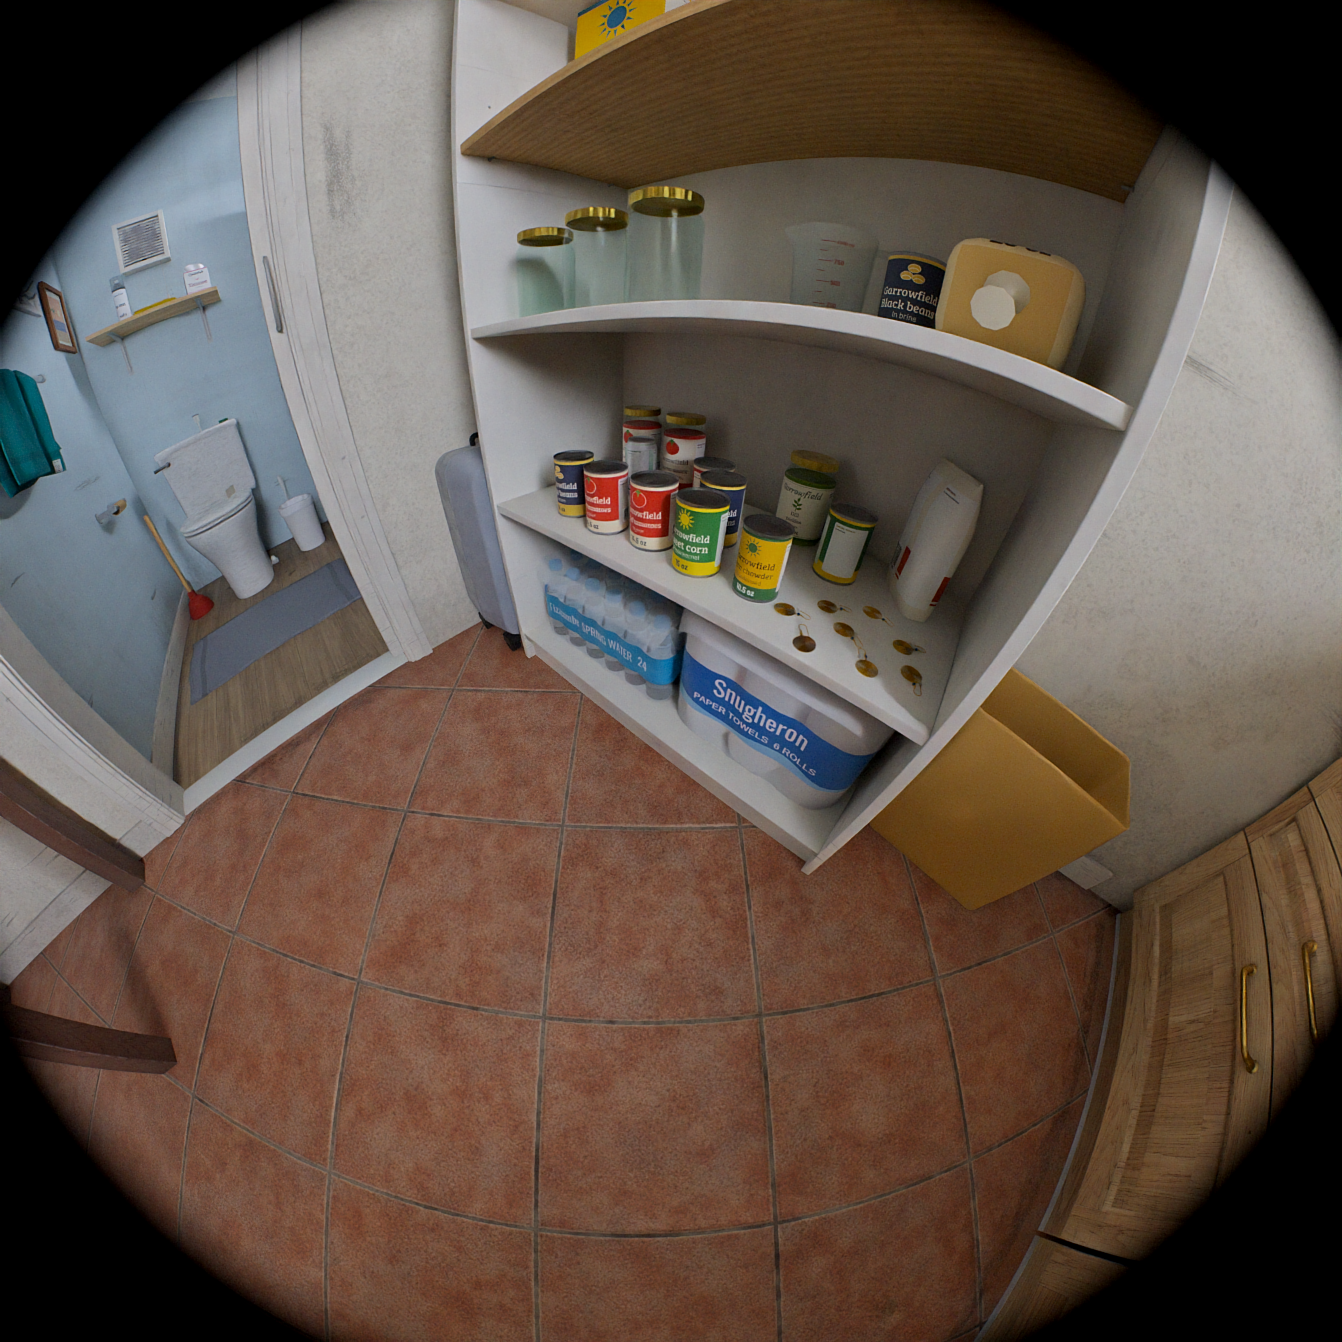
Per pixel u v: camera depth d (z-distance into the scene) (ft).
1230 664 0.892
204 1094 0.731
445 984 1.664
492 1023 1.561
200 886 1.618
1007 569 1.239
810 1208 0.911
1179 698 1.176
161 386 2.387
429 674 3.289
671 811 2.558
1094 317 0.740
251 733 2.615
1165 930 1.168
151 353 1.985
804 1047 1.548
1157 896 1.374
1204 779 1.132
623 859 2.308
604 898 2.128
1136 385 0.399
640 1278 0.658
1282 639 0.620
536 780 2.652
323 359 1.543
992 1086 1.210
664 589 1.785
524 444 2.339
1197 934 0.912
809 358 1.736
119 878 1.238
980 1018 1.521
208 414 3.253
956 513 1.322
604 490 1.923
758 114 0.698
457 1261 0.593
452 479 2.399
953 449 1.536
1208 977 0.689
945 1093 1.250
